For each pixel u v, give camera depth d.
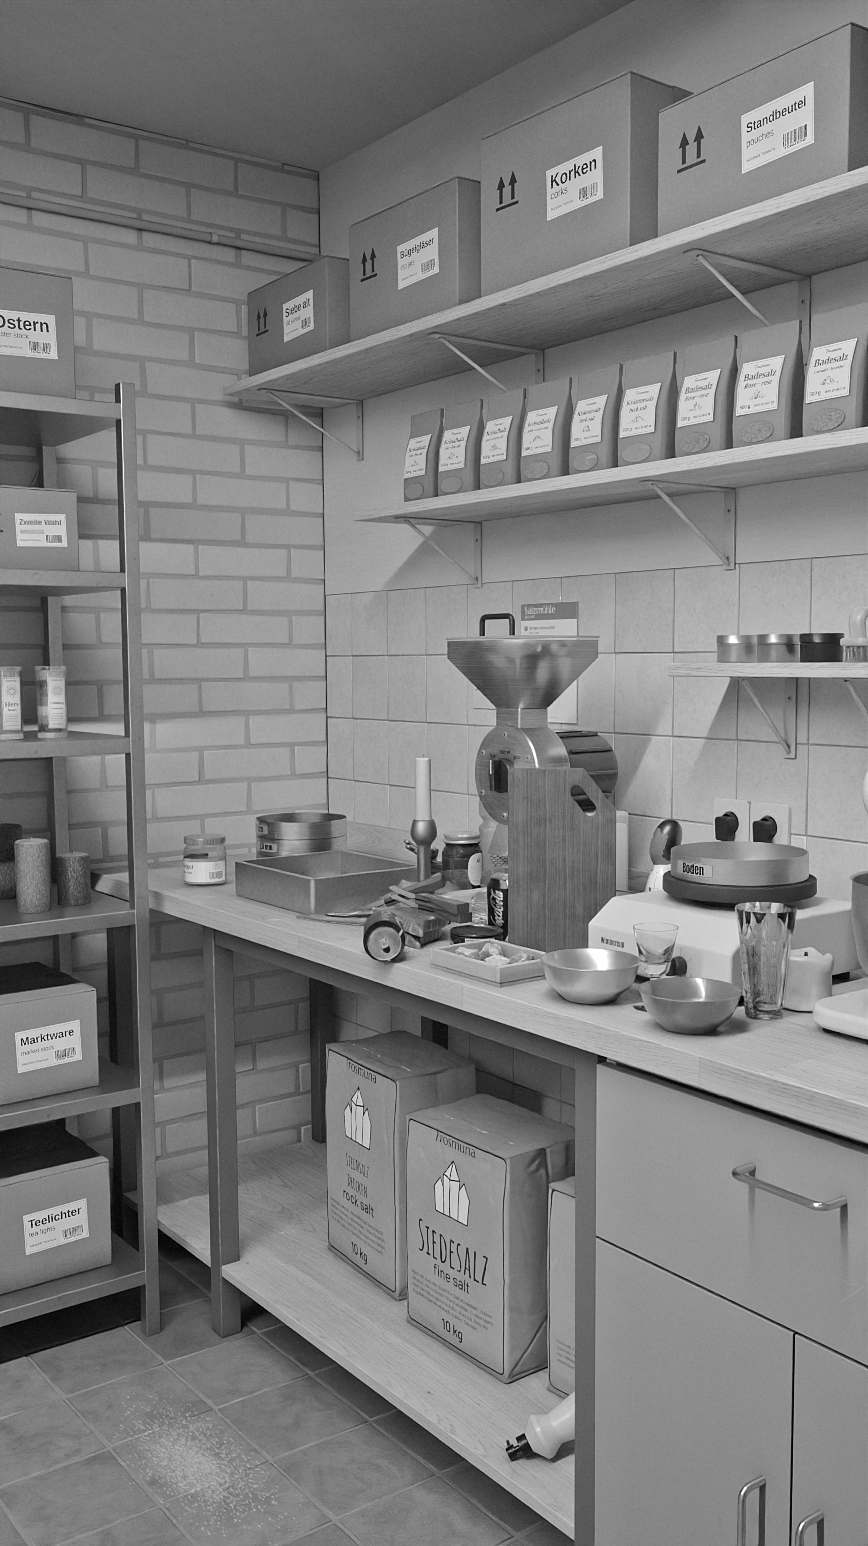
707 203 2.036
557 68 2.668
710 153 2.025
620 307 2.414
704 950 1.879
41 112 2.955
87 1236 2.794
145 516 3.161
